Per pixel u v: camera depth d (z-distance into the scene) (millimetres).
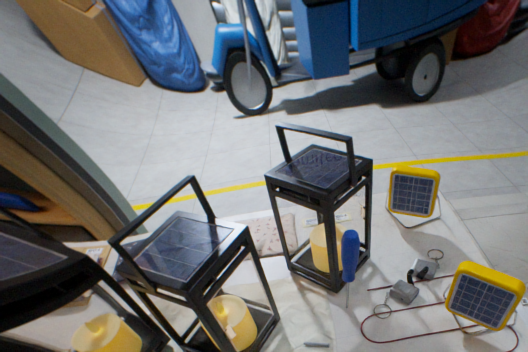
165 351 602
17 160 1321
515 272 1733
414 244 754
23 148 1362
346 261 522
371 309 644
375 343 596
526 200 2137
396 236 773
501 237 1906
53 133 1429
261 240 766
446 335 600
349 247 496
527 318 1375
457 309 571
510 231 1938
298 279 700
